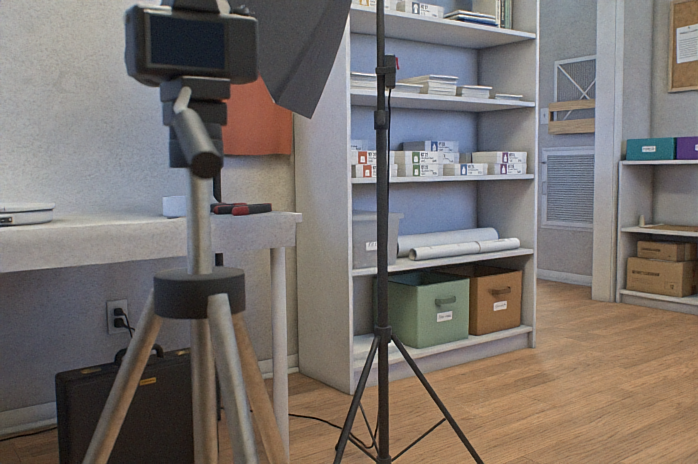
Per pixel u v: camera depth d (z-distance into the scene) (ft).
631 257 13.394
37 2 6.315
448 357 9.295
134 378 2.331
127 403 2.347
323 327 8.595
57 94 6.473
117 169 6.789
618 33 13.095
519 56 10.075
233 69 2.287
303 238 8.852
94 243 4.828
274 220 5.685
